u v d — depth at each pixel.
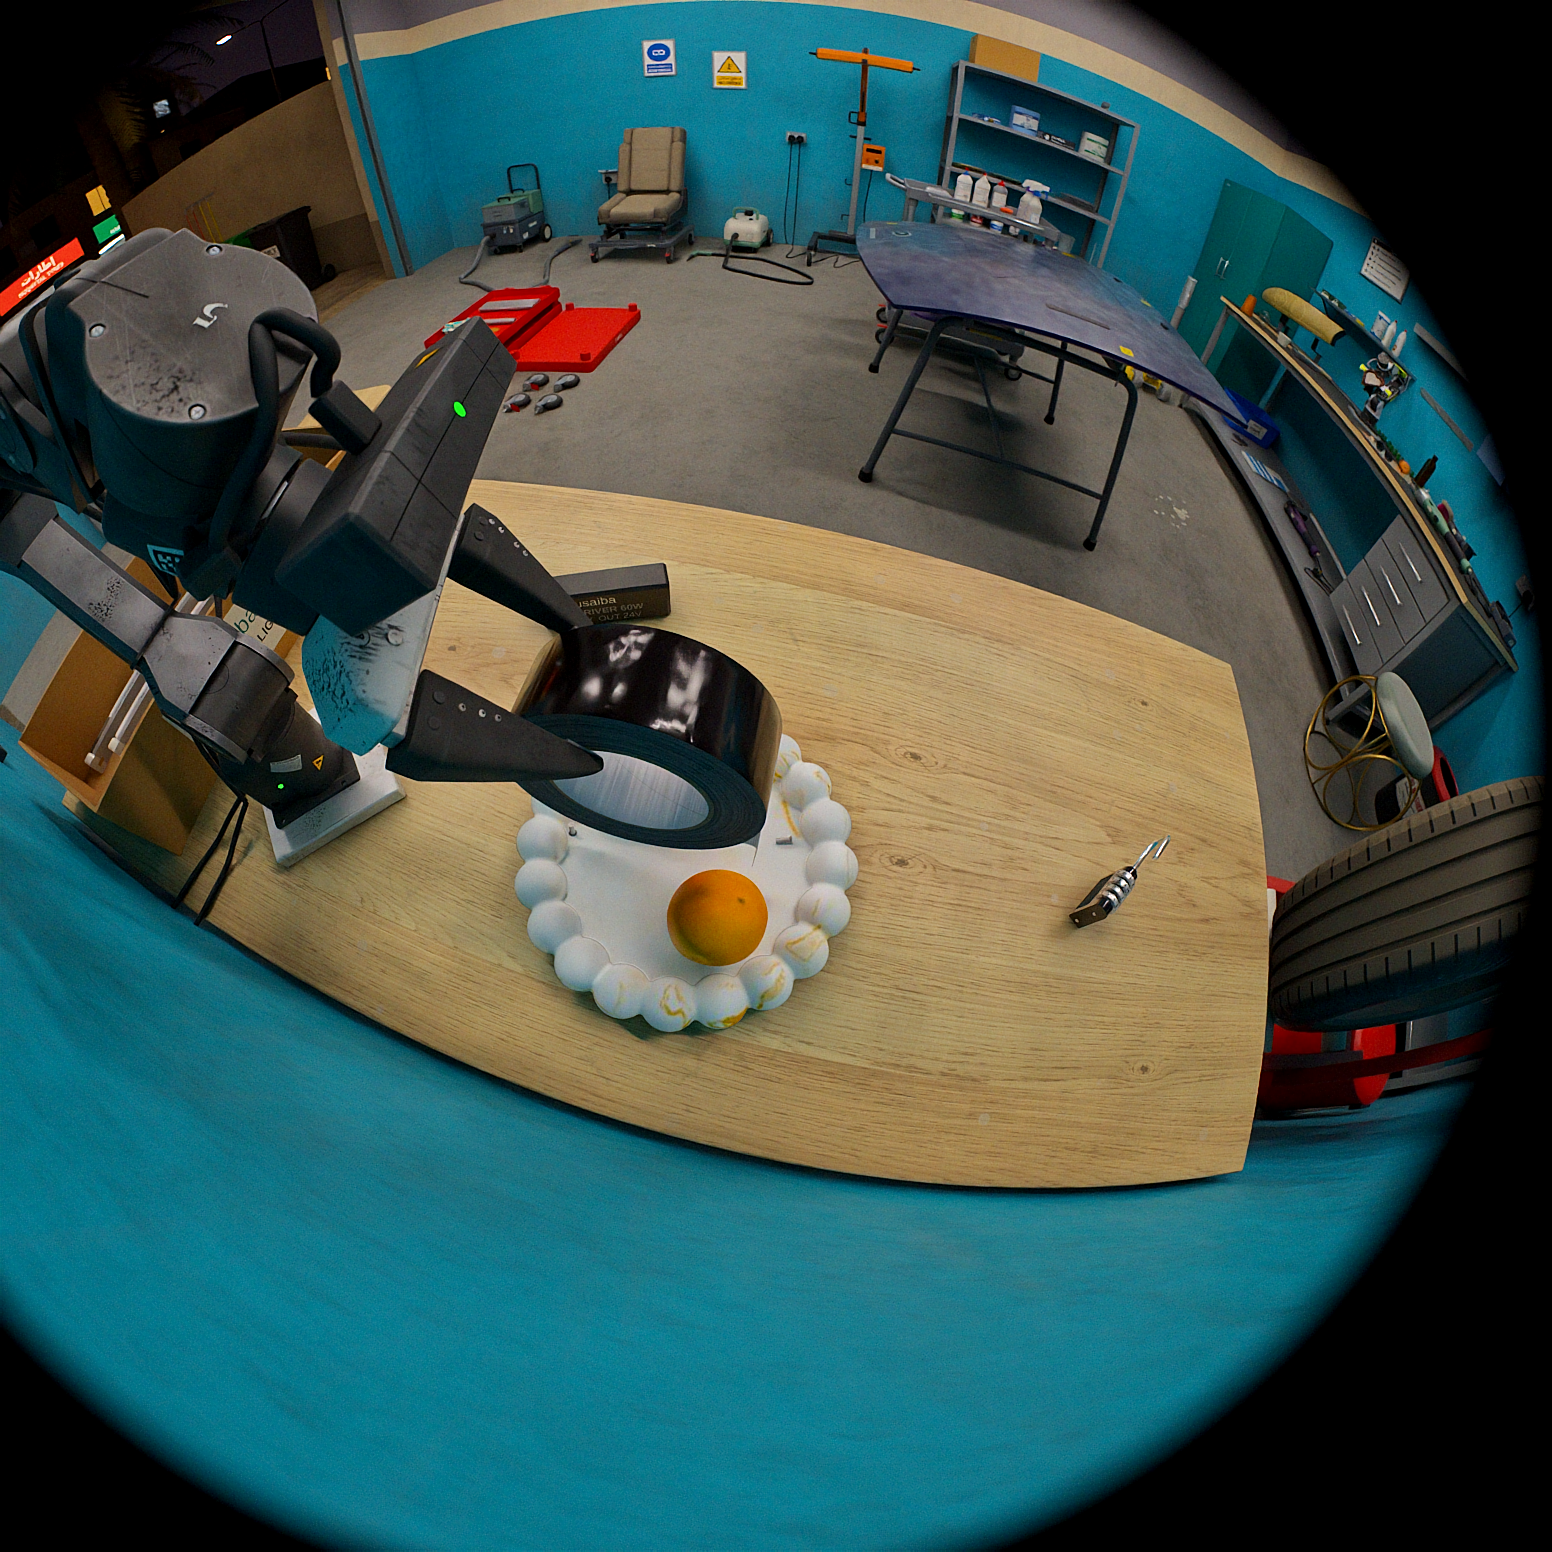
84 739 0.491
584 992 0.398
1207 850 0.404
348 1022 0.381
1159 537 1.716
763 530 0.601
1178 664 0.504
